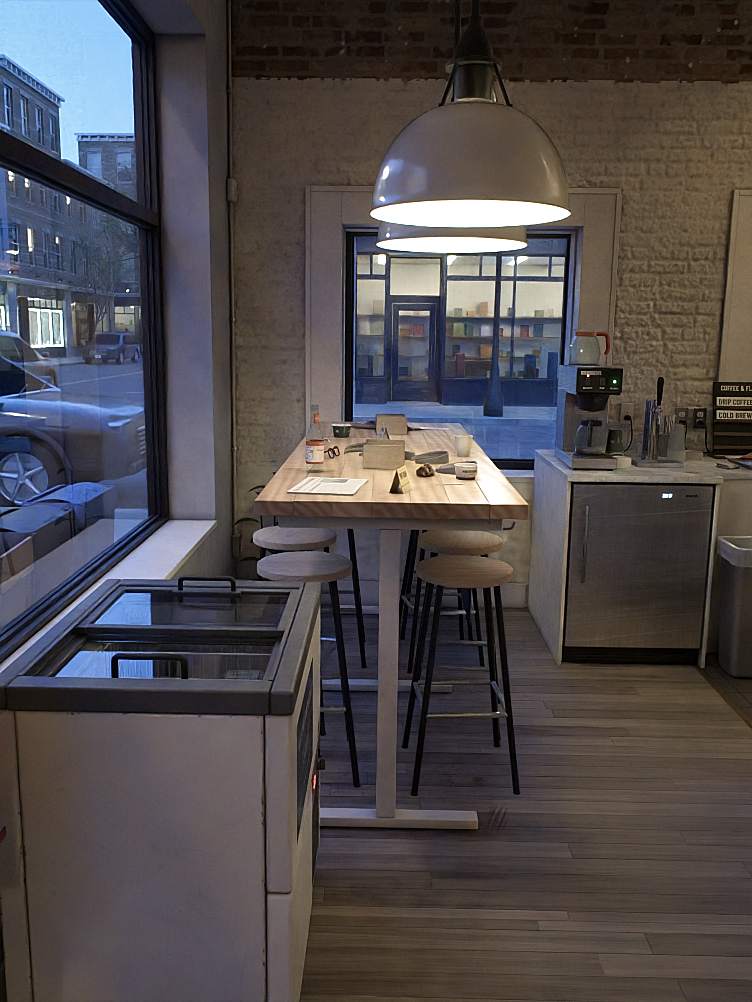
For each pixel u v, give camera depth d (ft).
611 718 11.869
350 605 16.236
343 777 10.194
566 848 8.835
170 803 5.666
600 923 7.708
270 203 15.473
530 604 16.317
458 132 7.469
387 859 8.611
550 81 15.041
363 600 16.677
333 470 10.140
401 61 15.023
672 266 15.544
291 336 15.893
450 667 11.198
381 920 7.712
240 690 5.521
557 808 9.581
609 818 9.395
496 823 9.272
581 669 13.605
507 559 16.565
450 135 7.479
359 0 14.850
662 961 7.247
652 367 15.869
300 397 16.097
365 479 9.414
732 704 12.363
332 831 9.084
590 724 11.674
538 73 15.016
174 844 5.719
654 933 7.588
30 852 5.747
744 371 15.797
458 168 7.403
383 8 14.859
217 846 5.716
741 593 12.968
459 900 7.999
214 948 5.852
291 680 5.686
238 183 15.419
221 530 15.075
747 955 7.332
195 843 5.715
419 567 9.900
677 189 15.302
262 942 5.839
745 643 13.141
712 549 13.372
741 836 9.087
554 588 14.077
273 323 15.870
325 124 15.217
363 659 13.530
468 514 8.261
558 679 13.195
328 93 15.119
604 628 13.629
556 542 13.972
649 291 15.635
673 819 9.392
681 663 13.830
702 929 7.647
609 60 14.961
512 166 7.424
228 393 15.549
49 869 5.767
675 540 13.357
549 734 11.365
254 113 15.203
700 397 15.955
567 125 15.151
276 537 11.271
